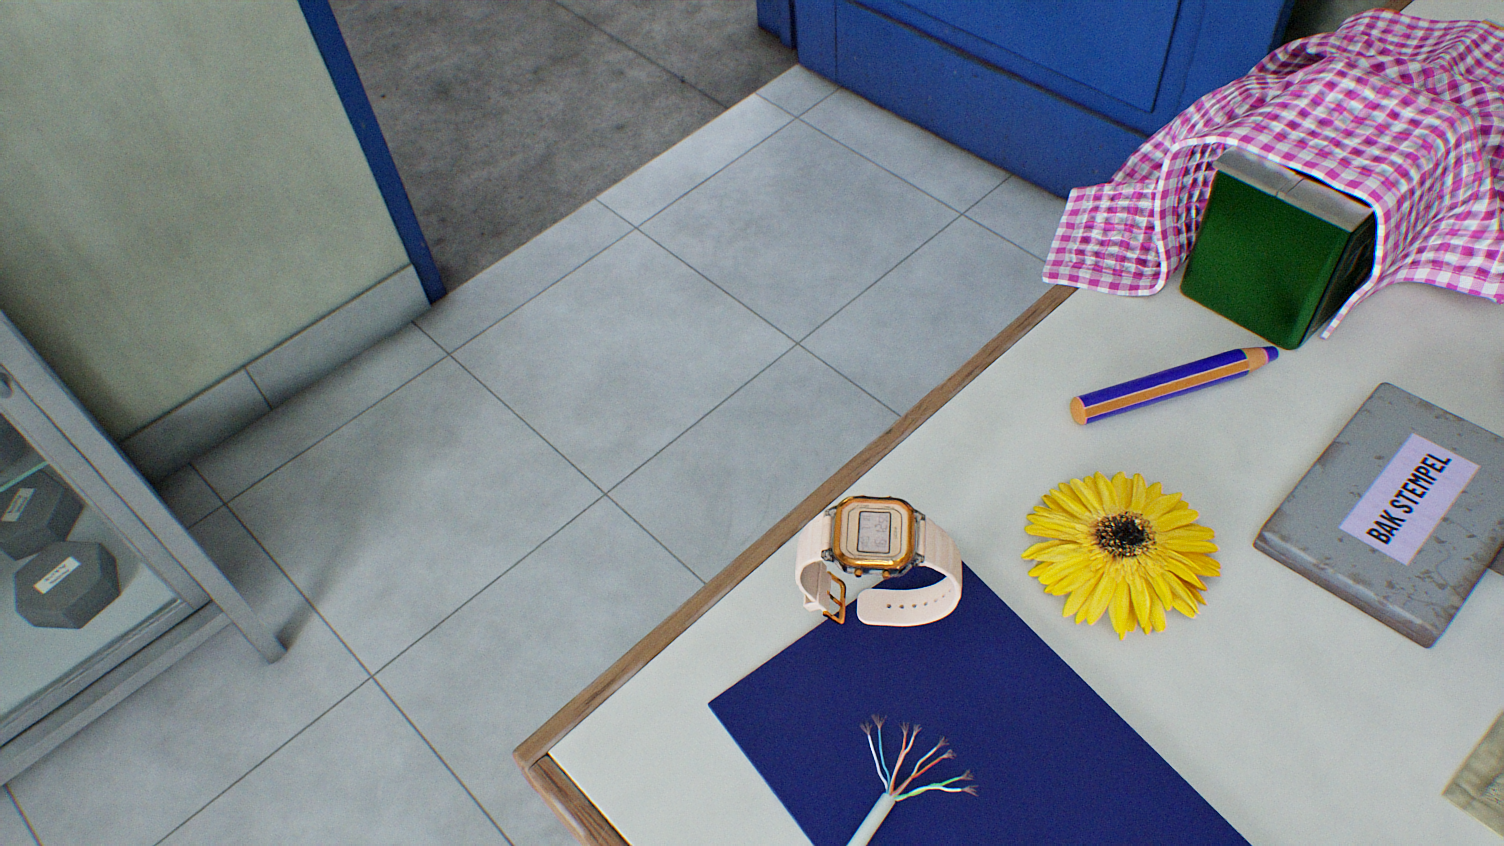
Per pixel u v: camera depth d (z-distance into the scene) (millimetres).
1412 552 523
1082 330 636
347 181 1718
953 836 473
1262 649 517
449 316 1944
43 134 1397
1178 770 487
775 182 2089
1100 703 503
